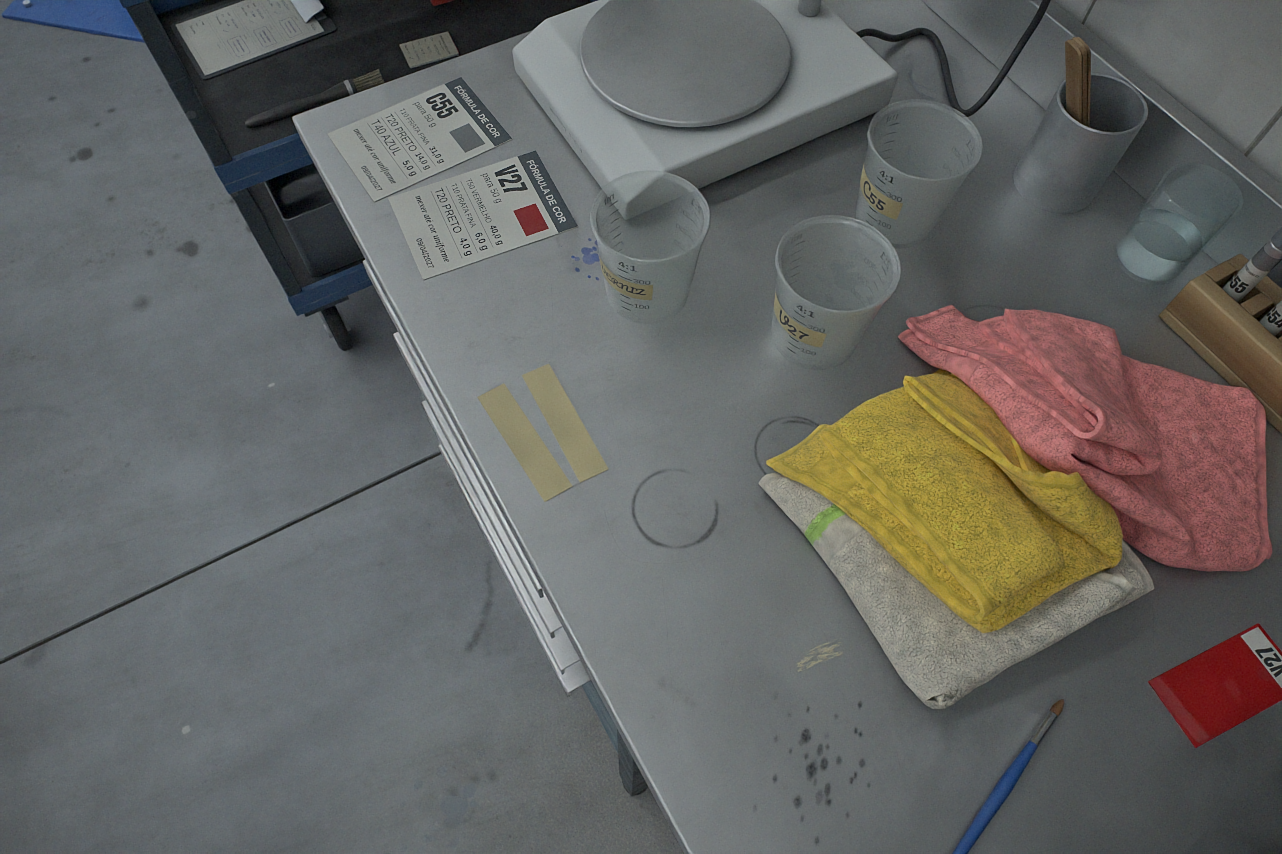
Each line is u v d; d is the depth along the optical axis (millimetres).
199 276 1890
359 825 1372
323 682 1478
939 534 572
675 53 818
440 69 895
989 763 576
